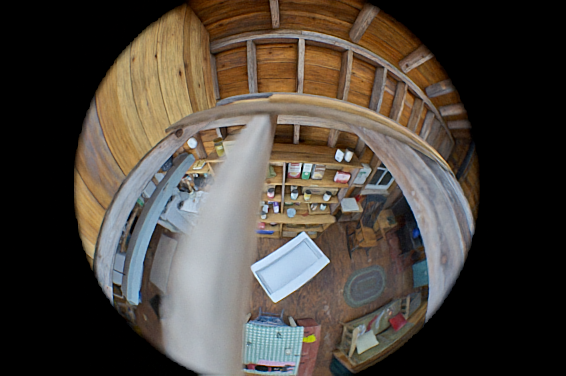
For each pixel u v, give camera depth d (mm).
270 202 1718
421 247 1195
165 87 278
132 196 244
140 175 292
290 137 1238
